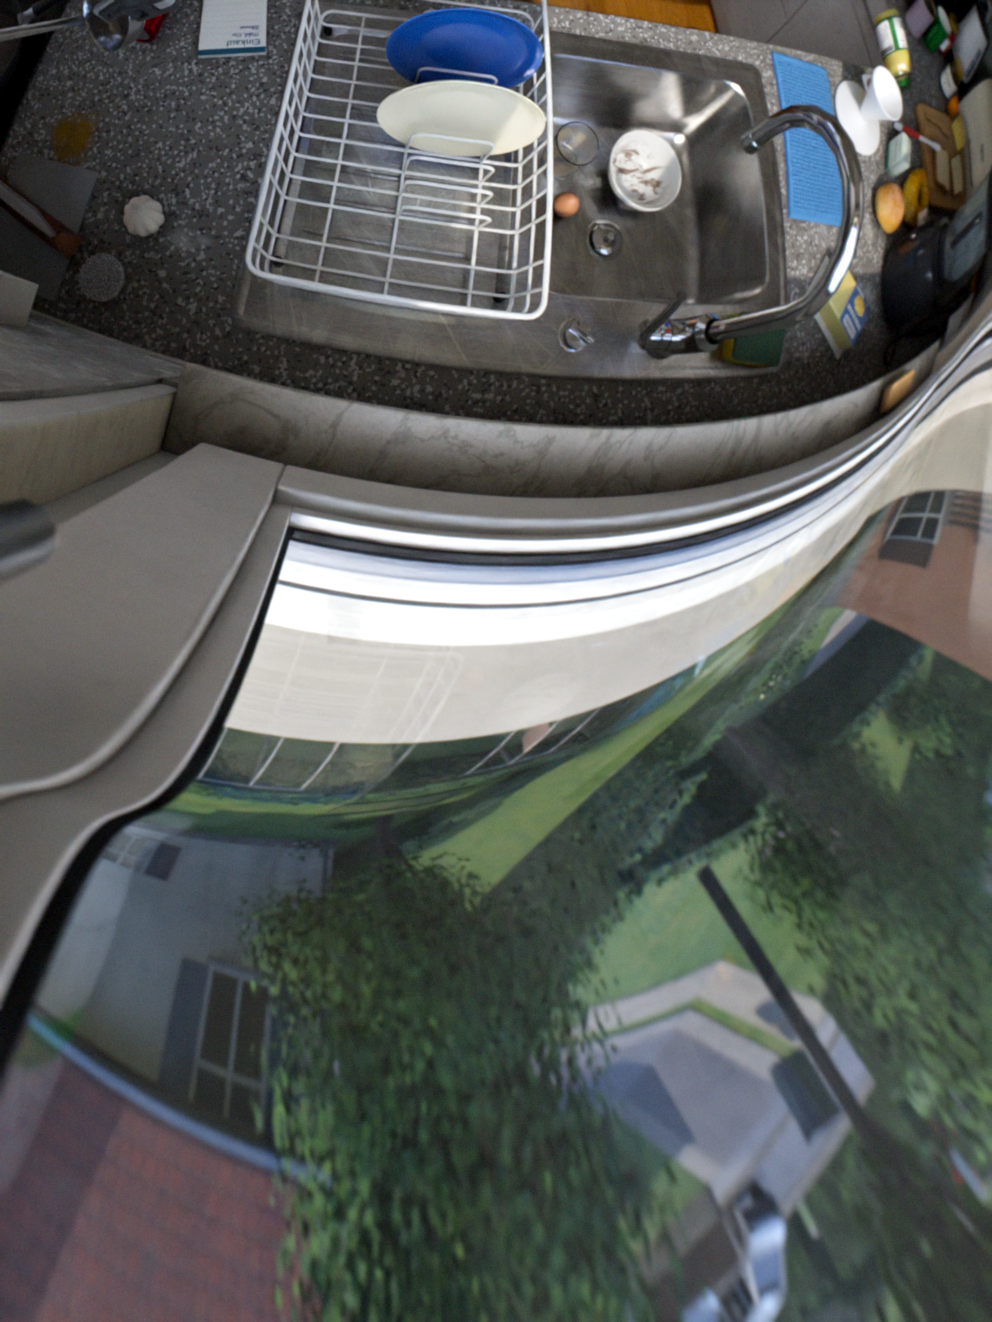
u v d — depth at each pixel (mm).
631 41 718
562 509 258
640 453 301
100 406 264
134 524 173
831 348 409
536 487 309
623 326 524
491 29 578
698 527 191
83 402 260
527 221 614
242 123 745
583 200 782
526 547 223
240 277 632
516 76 631
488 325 559
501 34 580
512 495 310
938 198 398
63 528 149
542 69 753
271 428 368
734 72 658
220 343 597
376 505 267
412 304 483
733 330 360
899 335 340
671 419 450
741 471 257
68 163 748
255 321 602
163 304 629
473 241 620
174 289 638
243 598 143
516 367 526
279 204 656
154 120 766
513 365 528
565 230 763
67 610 94
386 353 561
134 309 630
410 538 241
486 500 289
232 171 710
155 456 347
